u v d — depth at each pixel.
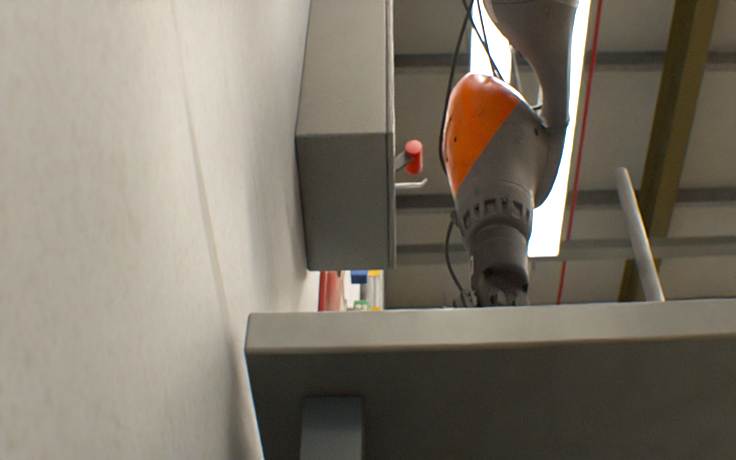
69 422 0.297
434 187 8.900
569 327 0.607
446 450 0.672
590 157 8.665
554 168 1.031
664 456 0.682
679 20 7.469
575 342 0.599
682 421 0.654
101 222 0.337
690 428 0.660
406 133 8.494
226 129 0.602
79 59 0.313
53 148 0.288
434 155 8.655
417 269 9.594
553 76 1.007
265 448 0.671
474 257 0.961
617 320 0.610
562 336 0.602
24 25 0.263
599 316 0.613
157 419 0.412
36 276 0.272
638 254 0.732
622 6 7.639
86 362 0.316
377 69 1.103
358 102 1.056
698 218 9.154
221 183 0.583
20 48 0.260
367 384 0.623
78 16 0.312
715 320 0.606
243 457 0.644
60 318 0.292
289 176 0.966
